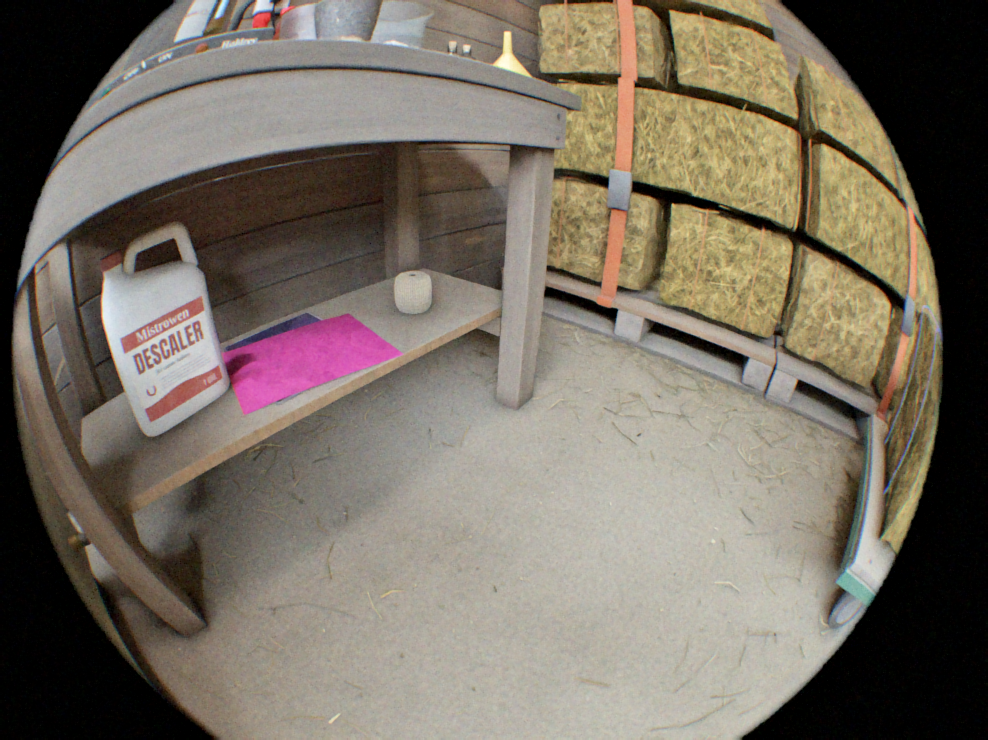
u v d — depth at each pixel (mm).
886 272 524
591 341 1236
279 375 575
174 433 430
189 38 195
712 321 1135
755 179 781
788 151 658
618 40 844
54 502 194
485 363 1101
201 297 445
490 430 857
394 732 287
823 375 830
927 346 195
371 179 944
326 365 606
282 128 284
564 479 731
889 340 620
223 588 443
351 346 662
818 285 771
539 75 1287
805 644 255
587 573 542
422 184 1087
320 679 348
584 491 702
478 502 680
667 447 802
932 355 155
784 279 856
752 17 438
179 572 435
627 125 950
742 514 606
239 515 590
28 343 106
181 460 389
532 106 549
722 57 665
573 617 472
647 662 379
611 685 354
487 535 616
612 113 981
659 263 1322
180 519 540
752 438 807
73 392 428
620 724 283
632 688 341
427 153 1052
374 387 983
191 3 129
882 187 405
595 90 981
